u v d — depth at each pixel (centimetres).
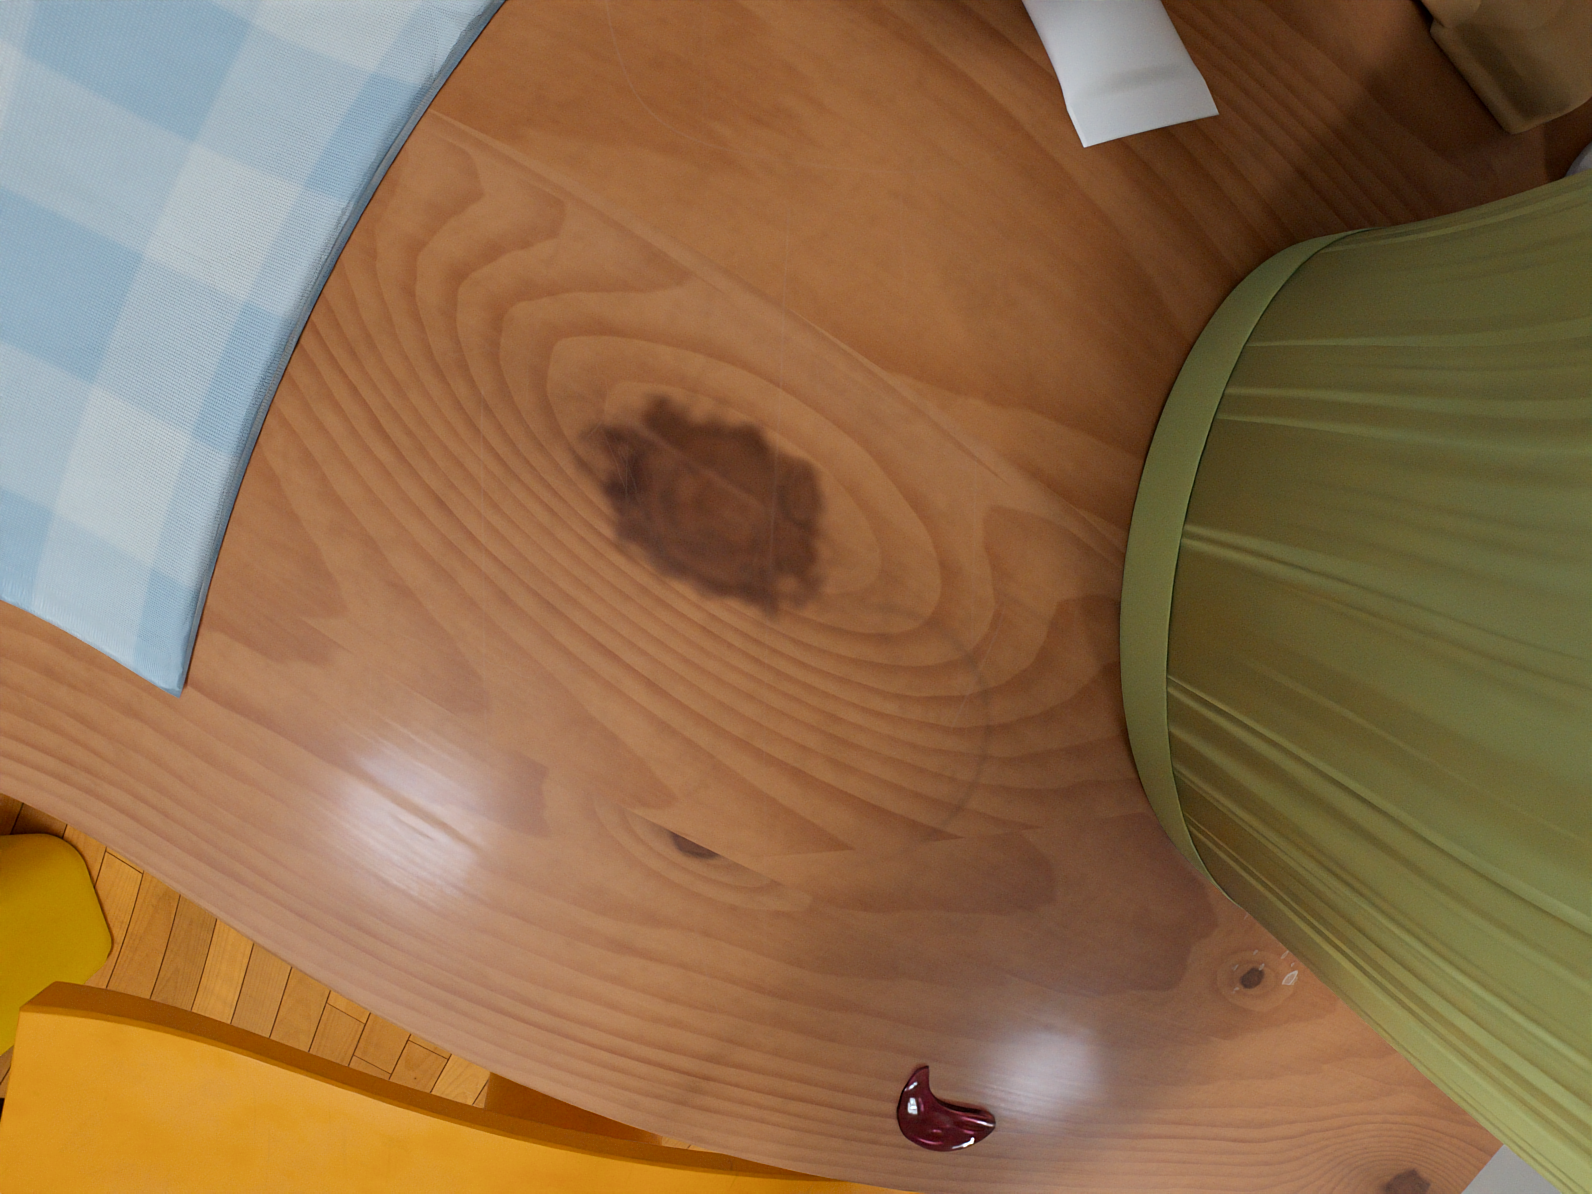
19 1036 18.5
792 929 16.4
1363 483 9.3
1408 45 14.5
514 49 12.0
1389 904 8.2
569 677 14.6
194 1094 19.9
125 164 10.7
